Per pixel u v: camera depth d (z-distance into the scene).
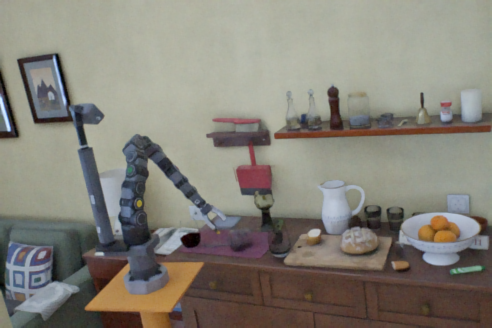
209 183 2.603
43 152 3.057
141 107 2.636
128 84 2.626
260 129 2.365
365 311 1.889
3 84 3.000
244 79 2.334
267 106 2.327
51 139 2.993
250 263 2.046
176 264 2.056
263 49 2.248
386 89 2.074
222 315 2.213
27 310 2.476
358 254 1.944
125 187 1.838
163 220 2.816
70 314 2.606
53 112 2.894
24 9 2.767
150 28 2.463
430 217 1.958
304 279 1.961
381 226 2.200
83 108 1.735
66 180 3.048
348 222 2.169
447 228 1.835
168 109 2.568
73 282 2.696
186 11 2.351
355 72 2.106
